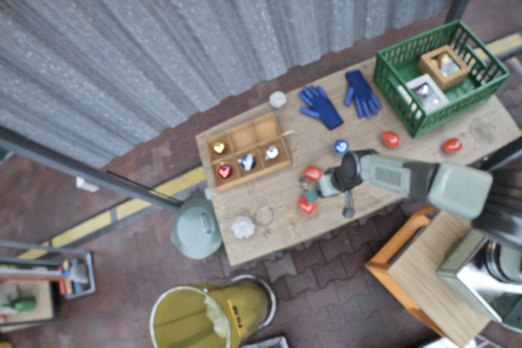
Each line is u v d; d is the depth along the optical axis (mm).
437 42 888
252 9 710
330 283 1582
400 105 913
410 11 872
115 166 2384
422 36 826
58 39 570
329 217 889
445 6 899
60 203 2481
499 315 510
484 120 826
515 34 1661
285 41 883
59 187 2564
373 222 1627
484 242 582
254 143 1052
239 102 2203
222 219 992
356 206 875
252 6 700
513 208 252
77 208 2377
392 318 1407
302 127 1022
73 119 824
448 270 653
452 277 623
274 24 799
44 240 2383
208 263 1839
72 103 779
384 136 882
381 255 1419
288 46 909
